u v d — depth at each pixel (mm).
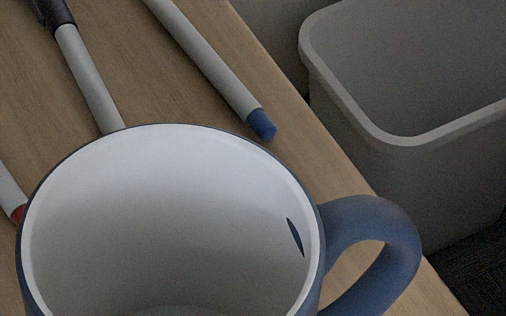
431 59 1368
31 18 515
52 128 479
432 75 1389
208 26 515
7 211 446
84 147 349
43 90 491
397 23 1296
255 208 368
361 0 1243
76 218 363
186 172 368
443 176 1227
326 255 347
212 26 515
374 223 350
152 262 402
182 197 378
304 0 1263
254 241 380
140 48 506
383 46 1309
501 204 1363
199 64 494
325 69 1184
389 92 1369
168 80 496
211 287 412
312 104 1261
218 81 486
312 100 1257
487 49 1347
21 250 327
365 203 353
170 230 390
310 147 477
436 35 1344
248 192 365
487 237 1388
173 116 484
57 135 477
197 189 374
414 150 1136
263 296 396
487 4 1317
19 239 329
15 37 508
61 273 370
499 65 1338
